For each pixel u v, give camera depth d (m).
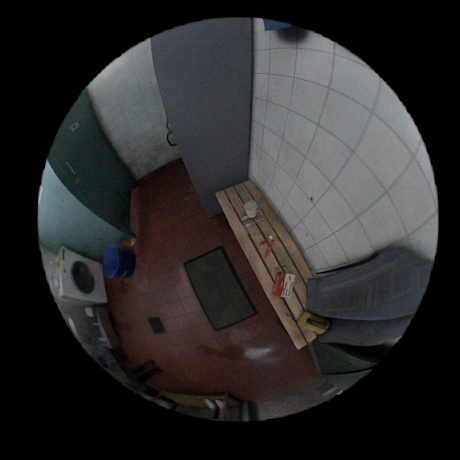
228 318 0.876
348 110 0.148
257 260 0.693
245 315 0.888
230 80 0.335
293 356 0.622
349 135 0.199
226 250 1.170
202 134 0.558
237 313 0.898
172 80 0.233
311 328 0.407
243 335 0.797
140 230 1.268
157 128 1.129
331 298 0.403
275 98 0.353
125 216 1.089
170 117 0.392
